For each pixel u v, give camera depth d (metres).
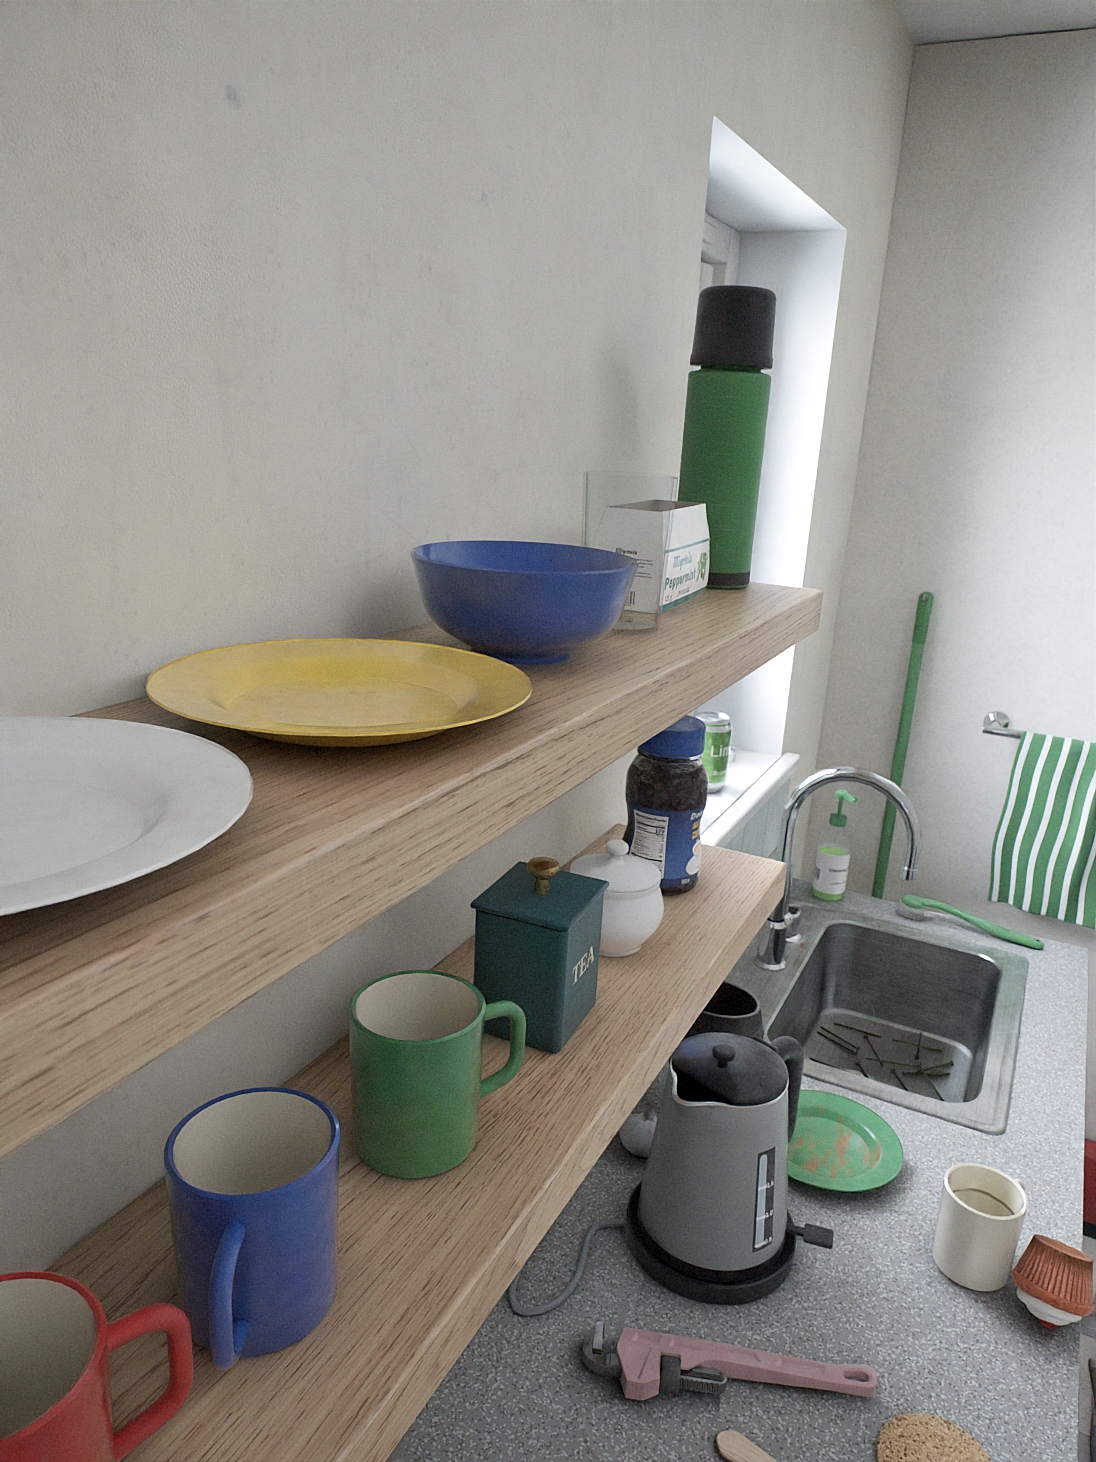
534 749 0.489
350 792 0.409
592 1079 0.714
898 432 1.960
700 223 1.076
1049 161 1.748
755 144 1.179
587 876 0.781
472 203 0.707
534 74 0.746
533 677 0.605
